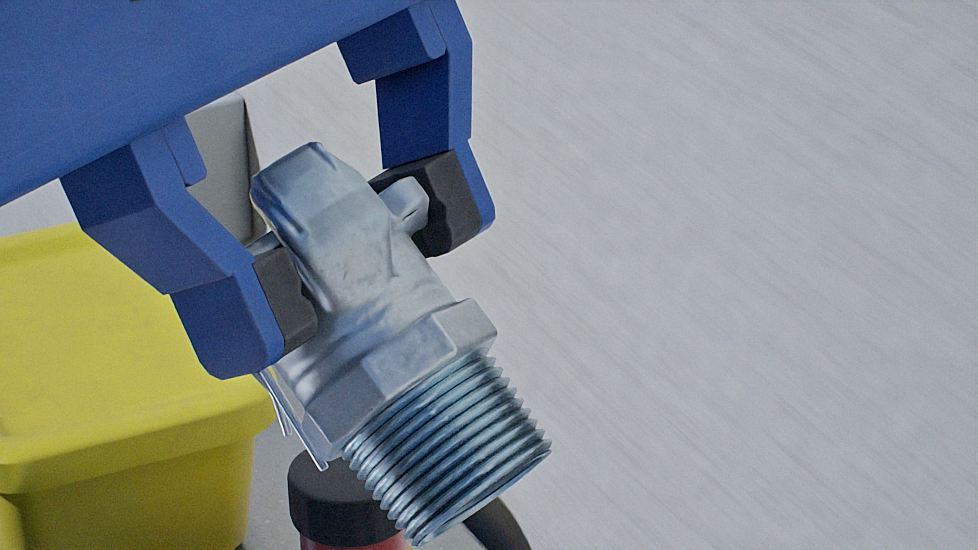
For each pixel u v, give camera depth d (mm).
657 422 836
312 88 1079
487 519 1008
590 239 850
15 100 345
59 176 353
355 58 439
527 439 406
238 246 386
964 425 656
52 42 352
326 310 404
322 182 396
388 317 404
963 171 628
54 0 354
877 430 700
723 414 789
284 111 1122
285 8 392
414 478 403
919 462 683
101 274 1022
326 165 398
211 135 1171
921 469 683
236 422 914
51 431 897
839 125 680
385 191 408
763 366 756
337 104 1054
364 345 403
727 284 765
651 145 790
